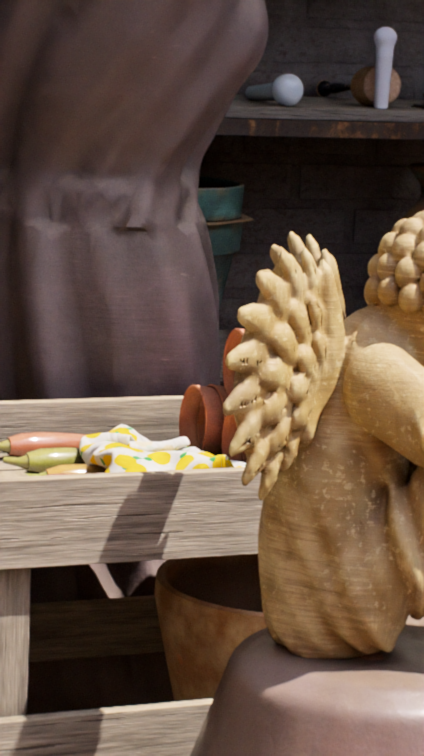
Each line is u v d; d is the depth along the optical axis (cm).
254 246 405.0
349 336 153.0
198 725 176.3
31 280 204.8
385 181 412.3
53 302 204.9
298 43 399.5
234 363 145.1
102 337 205.4
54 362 204.9
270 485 150.4
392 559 152.0
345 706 149.3
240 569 206.0
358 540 152.7
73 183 205.8
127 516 169.9
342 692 150.4
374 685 150.6
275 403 148.1
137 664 213.1
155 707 174.7
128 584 213.4
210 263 219.2
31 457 187.1
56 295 205.1
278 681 153.1
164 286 206.4
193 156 215.1
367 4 403.2
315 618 154.6
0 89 205.4
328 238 410.2
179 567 200.3
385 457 152.4
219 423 193.7
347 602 152.4
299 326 148.8
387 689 150.3
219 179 378.3
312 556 153.4
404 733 148.3
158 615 193.4
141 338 206.2
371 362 149.2
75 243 205.4
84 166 206.0
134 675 212.4
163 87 201.9
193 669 188.2
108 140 204.0
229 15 204.5
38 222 206.1
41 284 204.7
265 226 404.6
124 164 205.9
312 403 151.0
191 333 208.4
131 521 170.2
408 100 403.8
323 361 150.9
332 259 156.9
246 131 350.3
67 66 199.2
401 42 407.6
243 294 406.1
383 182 412.2
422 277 150.1
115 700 207.4
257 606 206.4
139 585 213.0
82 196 205.4
